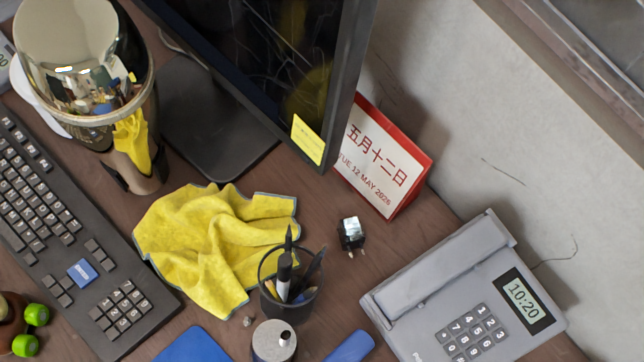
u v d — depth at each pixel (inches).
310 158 19.18
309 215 23.06
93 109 15.28
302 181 23.42
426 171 19.76
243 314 21.80
